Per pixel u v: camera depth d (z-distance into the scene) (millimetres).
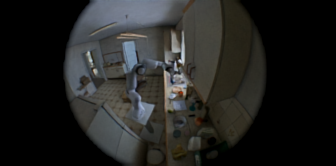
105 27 1313
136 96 665
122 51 3160
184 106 943
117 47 3053
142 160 534
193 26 482
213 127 576
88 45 2072
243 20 170
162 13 1342
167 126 696
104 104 374
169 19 1851
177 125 694
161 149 889
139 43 3045
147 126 1015
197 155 288
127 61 3516
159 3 867
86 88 1817
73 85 1250
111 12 772
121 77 3476
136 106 757
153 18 1654
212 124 616
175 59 2793
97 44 2682
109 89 2724
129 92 711
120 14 980
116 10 776
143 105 981
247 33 197
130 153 411
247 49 238
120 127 470
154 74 3761
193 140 393
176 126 675
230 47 242
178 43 2147
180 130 633
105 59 3278
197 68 511
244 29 192
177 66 2359
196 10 371
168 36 2408
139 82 2968
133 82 669
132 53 3781
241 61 271
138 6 866
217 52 272
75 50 1346
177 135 545
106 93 2450
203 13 306
